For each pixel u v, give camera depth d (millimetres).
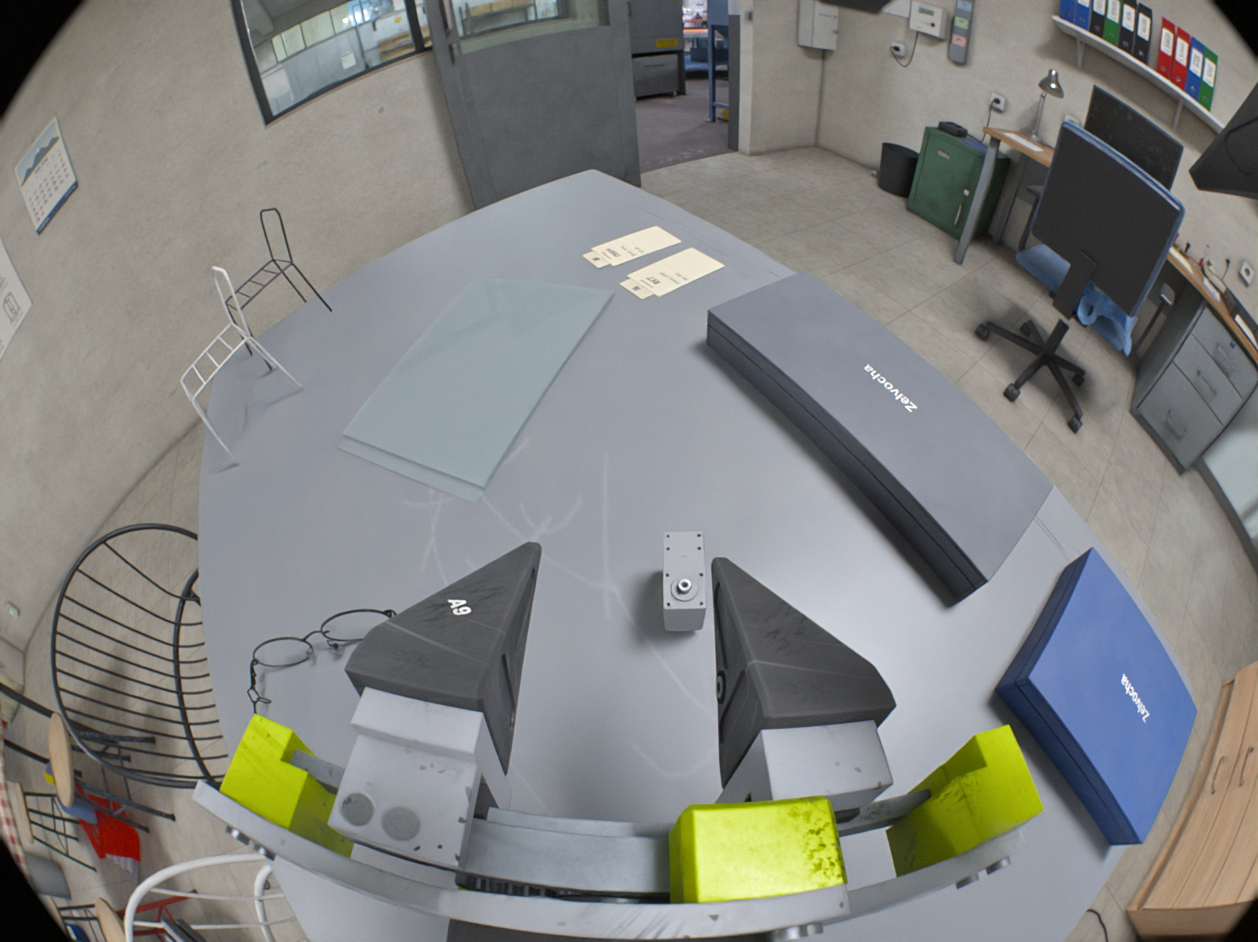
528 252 475
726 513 287
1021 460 252
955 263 1750
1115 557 921
